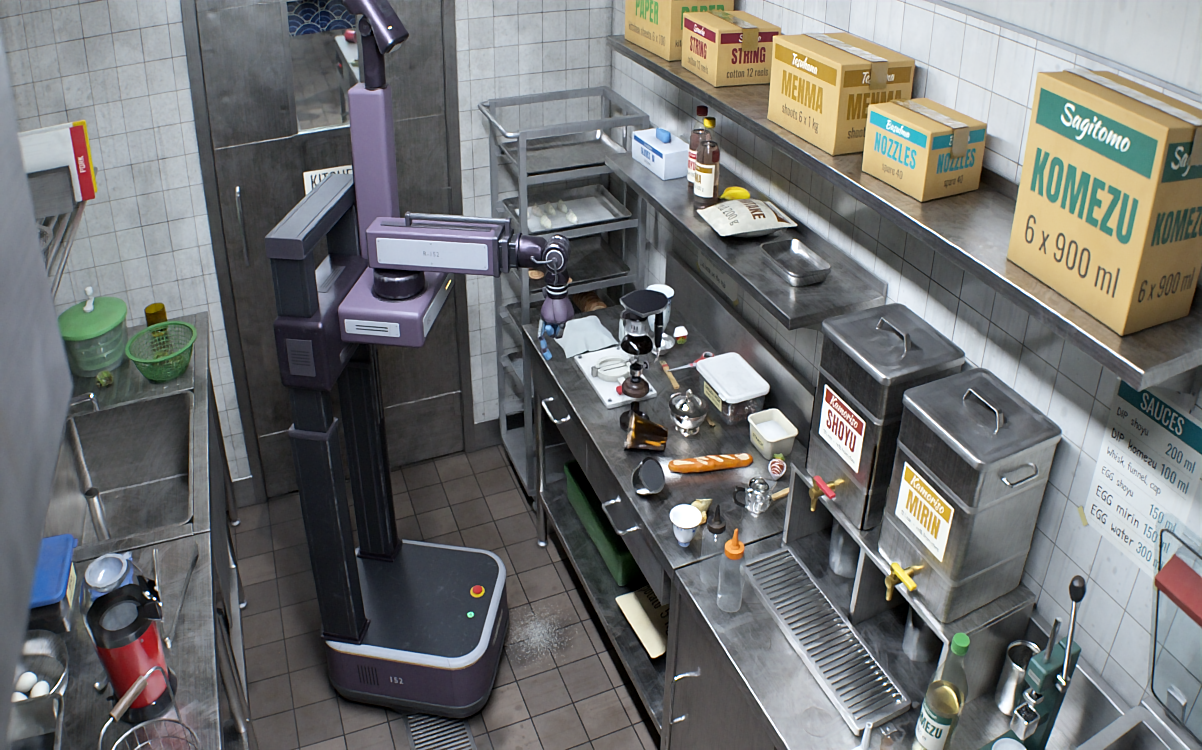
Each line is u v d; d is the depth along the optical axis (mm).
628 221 3255
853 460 1893
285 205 3179
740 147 2686
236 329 3262
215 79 2903
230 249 3149
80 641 1833
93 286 2970
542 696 2839
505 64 3333
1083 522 1632
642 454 2498
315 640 2989
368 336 2306
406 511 3578
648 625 2680
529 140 3328
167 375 2715
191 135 2937
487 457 3891
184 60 2833
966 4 1736
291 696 2782
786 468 2454
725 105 2158
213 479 2498
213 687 1767
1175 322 1280
